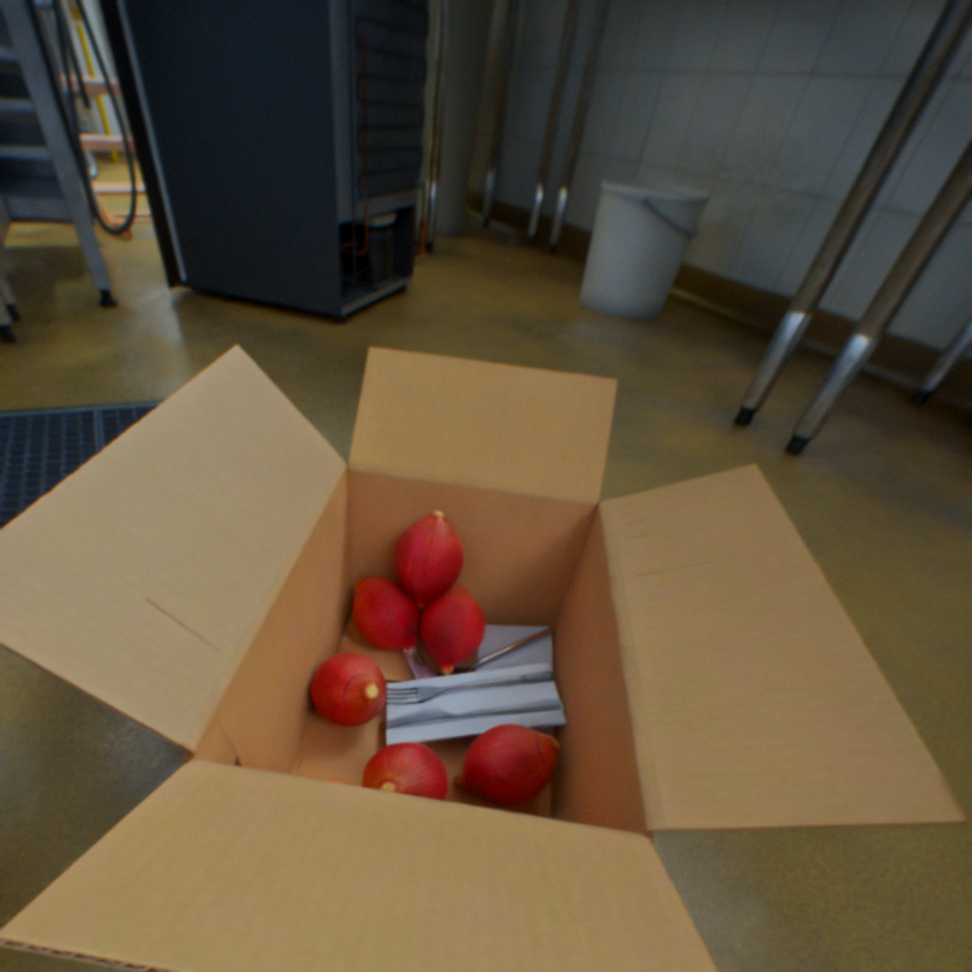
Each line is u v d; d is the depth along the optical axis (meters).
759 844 0.448
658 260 1.466
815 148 1.347
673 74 1.618
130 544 0.277
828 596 0.307
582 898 0.204
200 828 0.212
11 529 0.234
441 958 0.169
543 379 0.473
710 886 0.420
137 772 0.451
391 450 0.475
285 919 0.175
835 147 1.310
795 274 1.462
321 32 0.953
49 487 0.742
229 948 0.161
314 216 1.159
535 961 0.173
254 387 0.407
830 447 1.031
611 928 0.191
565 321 1.503
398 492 0.487
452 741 0.491
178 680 0.270
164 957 0.156
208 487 0.334
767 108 1.419
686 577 0.361
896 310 0.812
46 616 0.232
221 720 0.292
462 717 0.471
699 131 1.593
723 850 0.442
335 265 1.213
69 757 0.456
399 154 1.231
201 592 0.301
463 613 0.501
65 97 1.250
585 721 0.394
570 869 0.220
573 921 0.192
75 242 1.715
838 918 0.410
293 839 0.214
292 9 0.945
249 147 1.112
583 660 0.430
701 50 1.529
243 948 0.162
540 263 2.031
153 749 0.467
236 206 1.199
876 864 0.443
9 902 0.375
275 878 0.192
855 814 0.226
